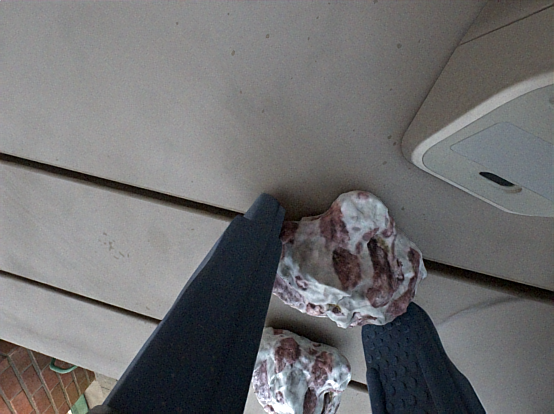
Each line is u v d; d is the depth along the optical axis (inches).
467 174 2.44
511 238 3.33
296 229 3.16
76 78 3.64
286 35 2.89
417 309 3.45
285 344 4.29
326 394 4.40
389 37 2.70
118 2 3.10
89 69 3.55
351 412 5.68
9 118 4.19
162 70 3.34
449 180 2.66
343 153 3.31
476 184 2.51
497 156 2.06
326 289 2.72
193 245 4.54
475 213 3.29
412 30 2.64
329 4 2.69
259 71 3.10
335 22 2.74
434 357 2.77
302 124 3.26
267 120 3.33
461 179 2.55
